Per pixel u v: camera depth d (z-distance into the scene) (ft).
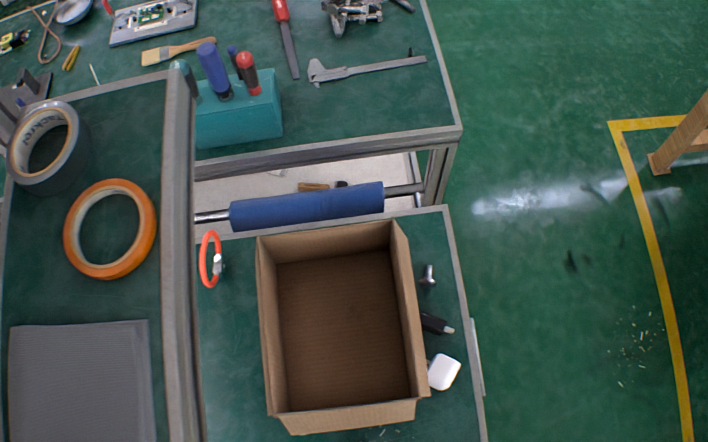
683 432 4.394
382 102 3.108
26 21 3.751
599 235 5.369
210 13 3.511
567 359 4.894
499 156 5.819
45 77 3.410
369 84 3.165
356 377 2.619
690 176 5.543
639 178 5.589
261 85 2.773
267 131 2.987
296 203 3.130
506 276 5.289
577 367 4.849
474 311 5.179
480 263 5.366
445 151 3.318
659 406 4.560
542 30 6.506
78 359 1.238
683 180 5.531
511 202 5.597
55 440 1.157
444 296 2.775
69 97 1.602
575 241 5.368
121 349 1.226
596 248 5.316
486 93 6.153
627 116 5.921
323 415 2.212
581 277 5.210
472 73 6.278
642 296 5.055
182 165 1.549
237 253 2.949
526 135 5.900
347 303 2.773
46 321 1.305
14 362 1.217
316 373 2.641
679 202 5.428
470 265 5.366
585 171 5.674
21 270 1.370
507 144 5.870
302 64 3.260
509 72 6.257
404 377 2.601
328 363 2.657
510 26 6.552
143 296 1.319
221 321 2.804
